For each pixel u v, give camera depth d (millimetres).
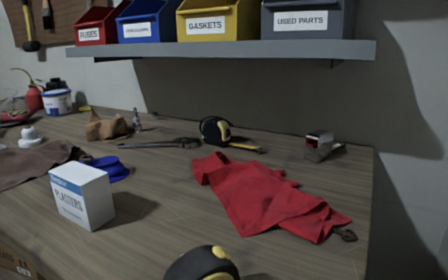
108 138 727
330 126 689
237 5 484
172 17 616
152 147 666
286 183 465
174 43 561
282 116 746
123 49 640
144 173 531
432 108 557
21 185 481
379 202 676
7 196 442
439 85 539
